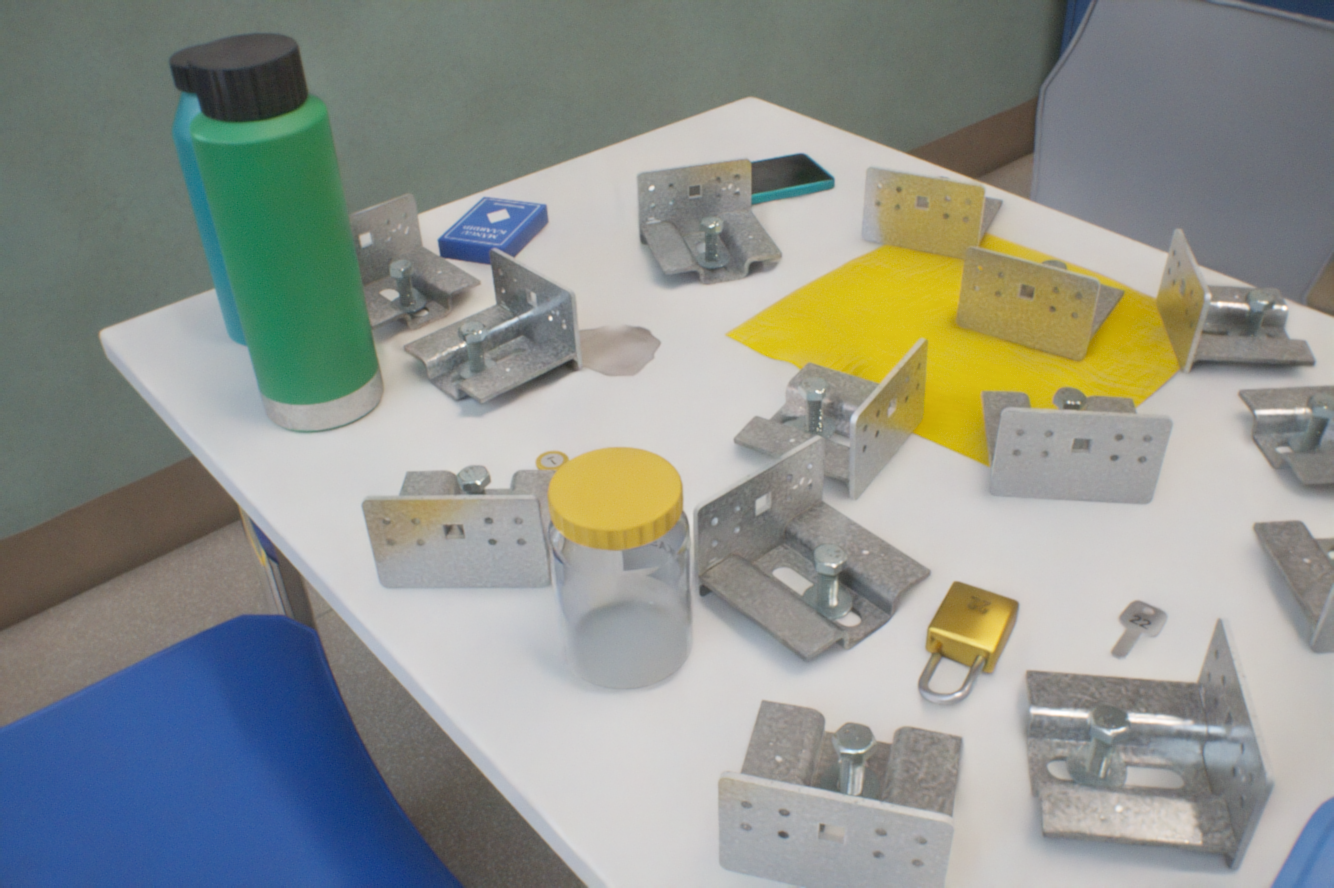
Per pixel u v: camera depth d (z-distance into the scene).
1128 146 1.545
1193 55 1.454
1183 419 0.859
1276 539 0.724
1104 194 1.583
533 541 0.719
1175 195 1.526
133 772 0.977
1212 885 0.561
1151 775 0.613
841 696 0.664
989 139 2.871
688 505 0.800
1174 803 0.576
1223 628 0.599
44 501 1.724
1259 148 1.430
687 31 2.123
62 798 0.958
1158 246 1.551
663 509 0.614
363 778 0.983
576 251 1.093
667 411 0.887
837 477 0.791
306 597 1.176
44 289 1.595
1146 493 0.779
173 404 0.916
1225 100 1.444
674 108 2.183
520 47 1.915
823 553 0.694
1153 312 0.975
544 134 2.021
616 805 0.611
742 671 0.681
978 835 0.589
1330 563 0.708
